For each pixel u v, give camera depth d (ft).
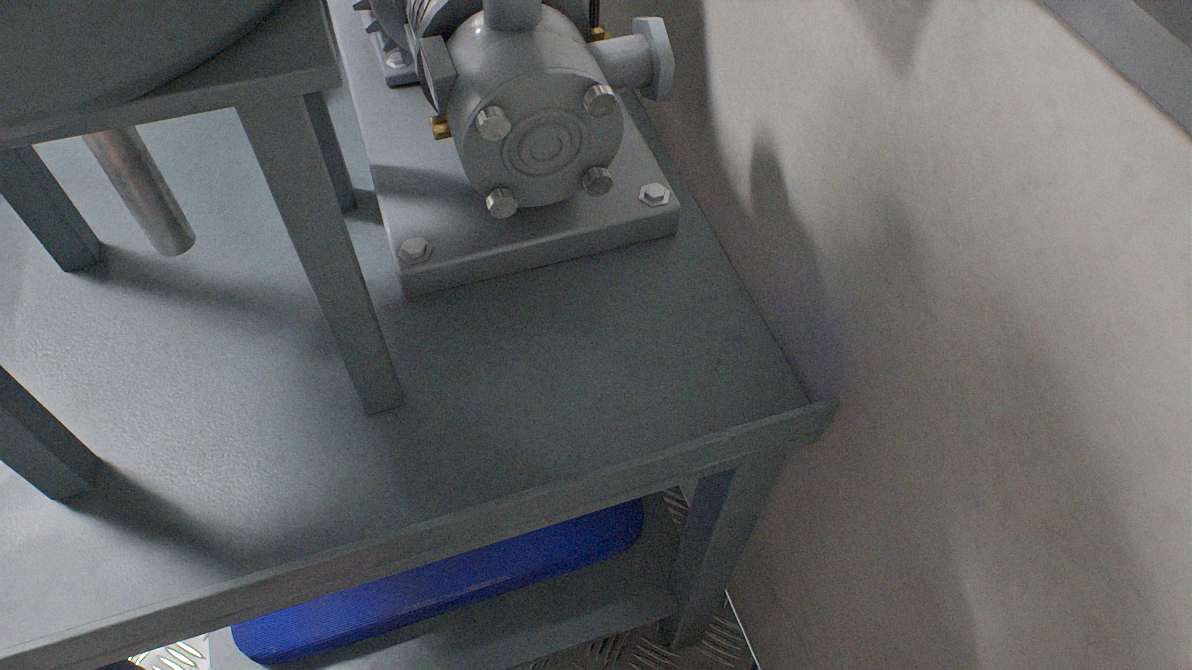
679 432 1.680
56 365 1.742
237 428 1.662
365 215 2.019
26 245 1.937
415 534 1.439
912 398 1.611
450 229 1.861
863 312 1.706
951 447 1.527
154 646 1.447
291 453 1.632
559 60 1.489
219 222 1.994
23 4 0.766
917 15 1.314
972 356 1.400
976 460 1.464
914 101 1.375
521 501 1.479
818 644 2.433
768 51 1.810
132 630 1.368
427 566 2.697
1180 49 0.875
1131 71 0.937
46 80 0.823
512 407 1.706
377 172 1.965
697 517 2.229
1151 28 0.900
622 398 1.725
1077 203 1.104
